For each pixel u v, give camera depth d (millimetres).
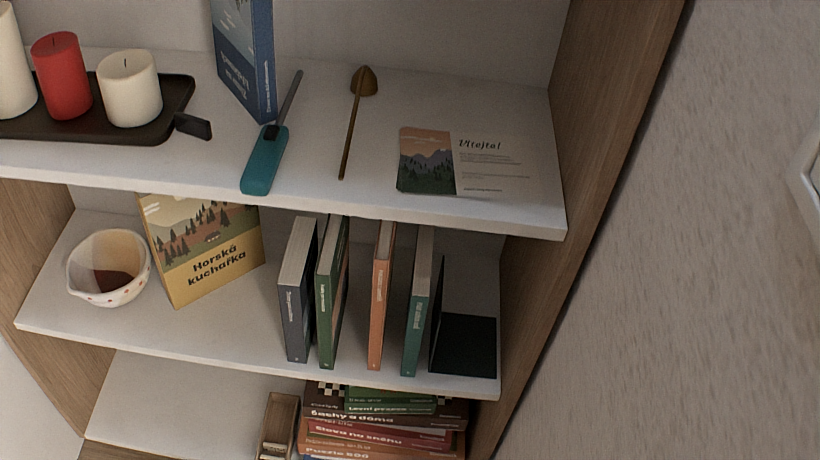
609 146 498
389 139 668
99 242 898
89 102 652
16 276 837
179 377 1213
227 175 606
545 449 677
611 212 559
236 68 656
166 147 627
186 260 839
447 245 1010
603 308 550
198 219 808
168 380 1205
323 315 754
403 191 609
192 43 756
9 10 568
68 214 984
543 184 643
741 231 320
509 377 811
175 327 868
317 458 1077
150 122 649
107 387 1172
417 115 703
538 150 682
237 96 690
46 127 631
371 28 731
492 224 603
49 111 635
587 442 537
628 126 480
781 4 284
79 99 634
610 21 518
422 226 793
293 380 1243
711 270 351
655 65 436
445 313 936
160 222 762
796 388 248
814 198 241
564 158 651
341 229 751
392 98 722
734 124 337
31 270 880
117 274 912
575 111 622
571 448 582
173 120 639
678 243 404
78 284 854
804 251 257
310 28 735
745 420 287
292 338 806
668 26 411
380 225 718
